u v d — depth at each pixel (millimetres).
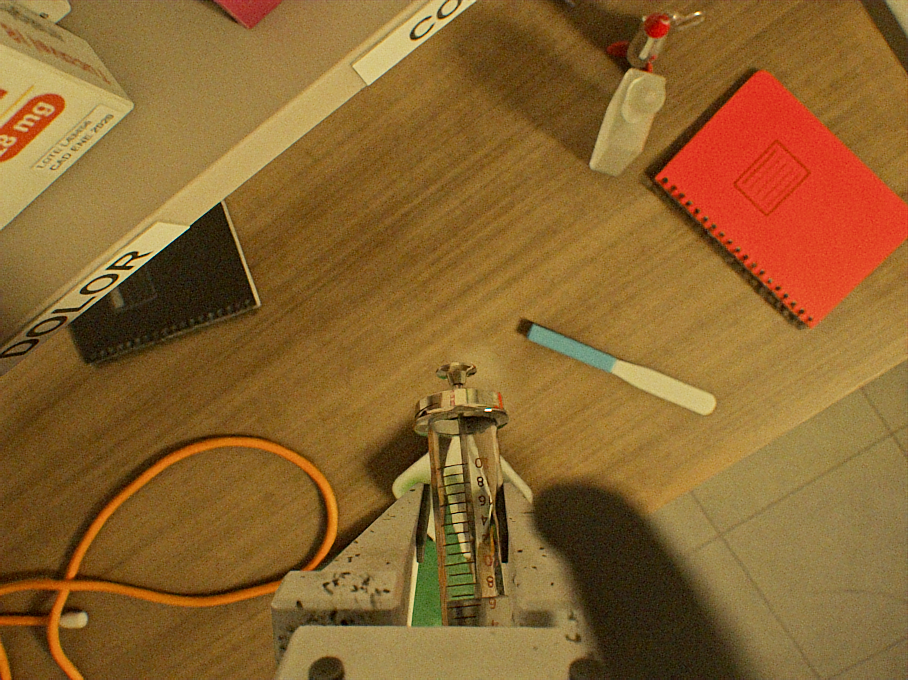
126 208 139
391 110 502
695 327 499
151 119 136
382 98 502
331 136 509
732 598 1440
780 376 497
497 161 499
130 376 554
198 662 582
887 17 485
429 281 516
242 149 137
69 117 125
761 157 473
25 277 144
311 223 520
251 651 575
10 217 140
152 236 146
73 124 127
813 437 1377
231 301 529
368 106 504
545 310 509
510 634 111
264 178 519
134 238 142
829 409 1366
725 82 474
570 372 514
